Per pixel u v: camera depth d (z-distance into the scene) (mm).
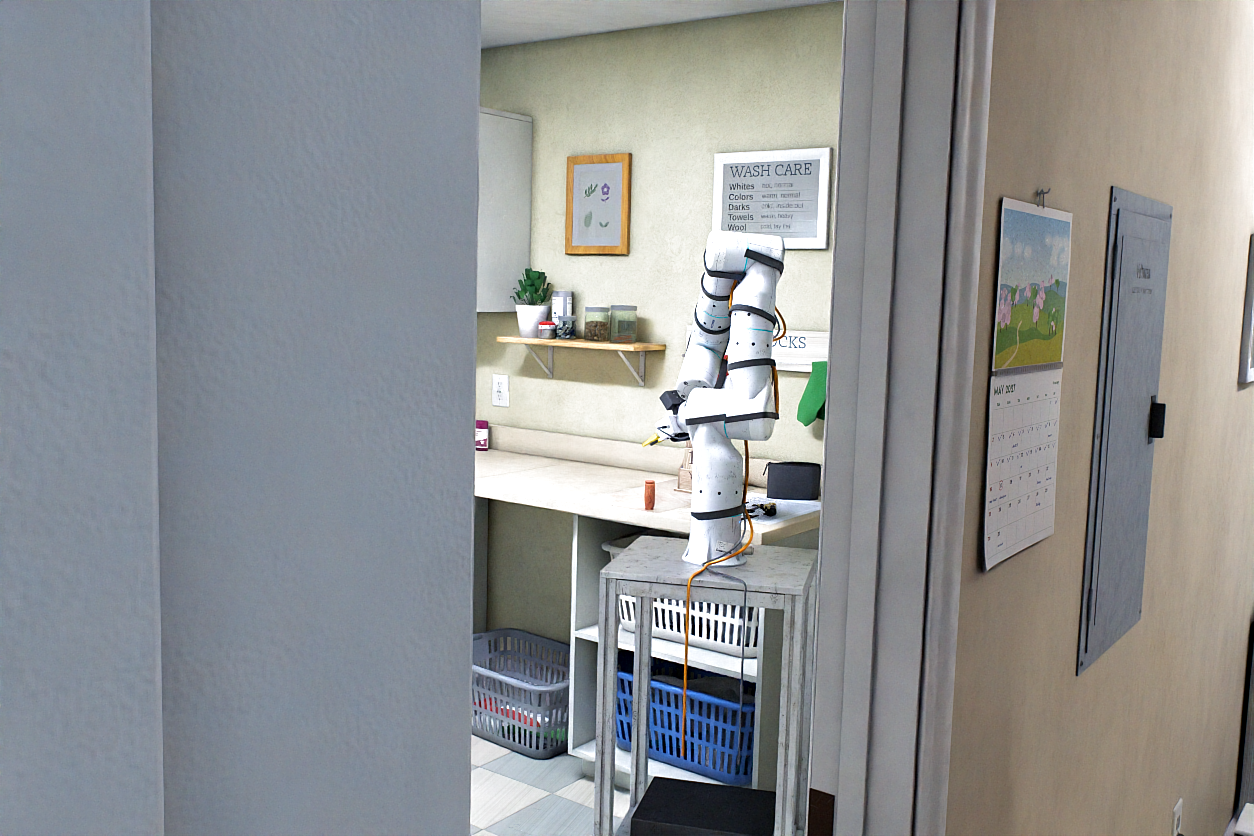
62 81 99
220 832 128
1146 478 2000
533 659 4239
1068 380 1592
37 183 98
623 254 4081
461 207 150
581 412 4249
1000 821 1515
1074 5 1467
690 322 3939
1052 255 1468
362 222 137
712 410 2775
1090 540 1748
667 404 3197
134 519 108
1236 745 3277
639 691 3138
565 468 4084
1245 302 2728
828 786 1306
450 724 156
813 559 2901
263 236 126
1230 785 3249
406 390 145
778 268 2784
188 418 120
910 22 1186
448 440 151
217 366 123
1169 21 1883
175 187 117
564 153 4209
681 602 3439
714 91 3818
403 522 146
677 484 3808
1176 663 2425
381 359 141
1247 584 3175
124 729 109
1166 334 2070
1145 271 1862
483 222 4122
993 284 1314
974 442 1308
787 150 3652
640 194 4023
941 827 1284
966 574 1325
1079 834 1870
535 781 3635
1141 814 2264
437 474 150
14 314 97
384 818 148
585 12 3773
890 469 1234
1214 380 2496
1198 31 2066
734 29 3757
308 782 137
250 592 128
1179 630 2420
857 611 1260
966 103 1173
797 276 3686
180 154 117
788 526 3208
